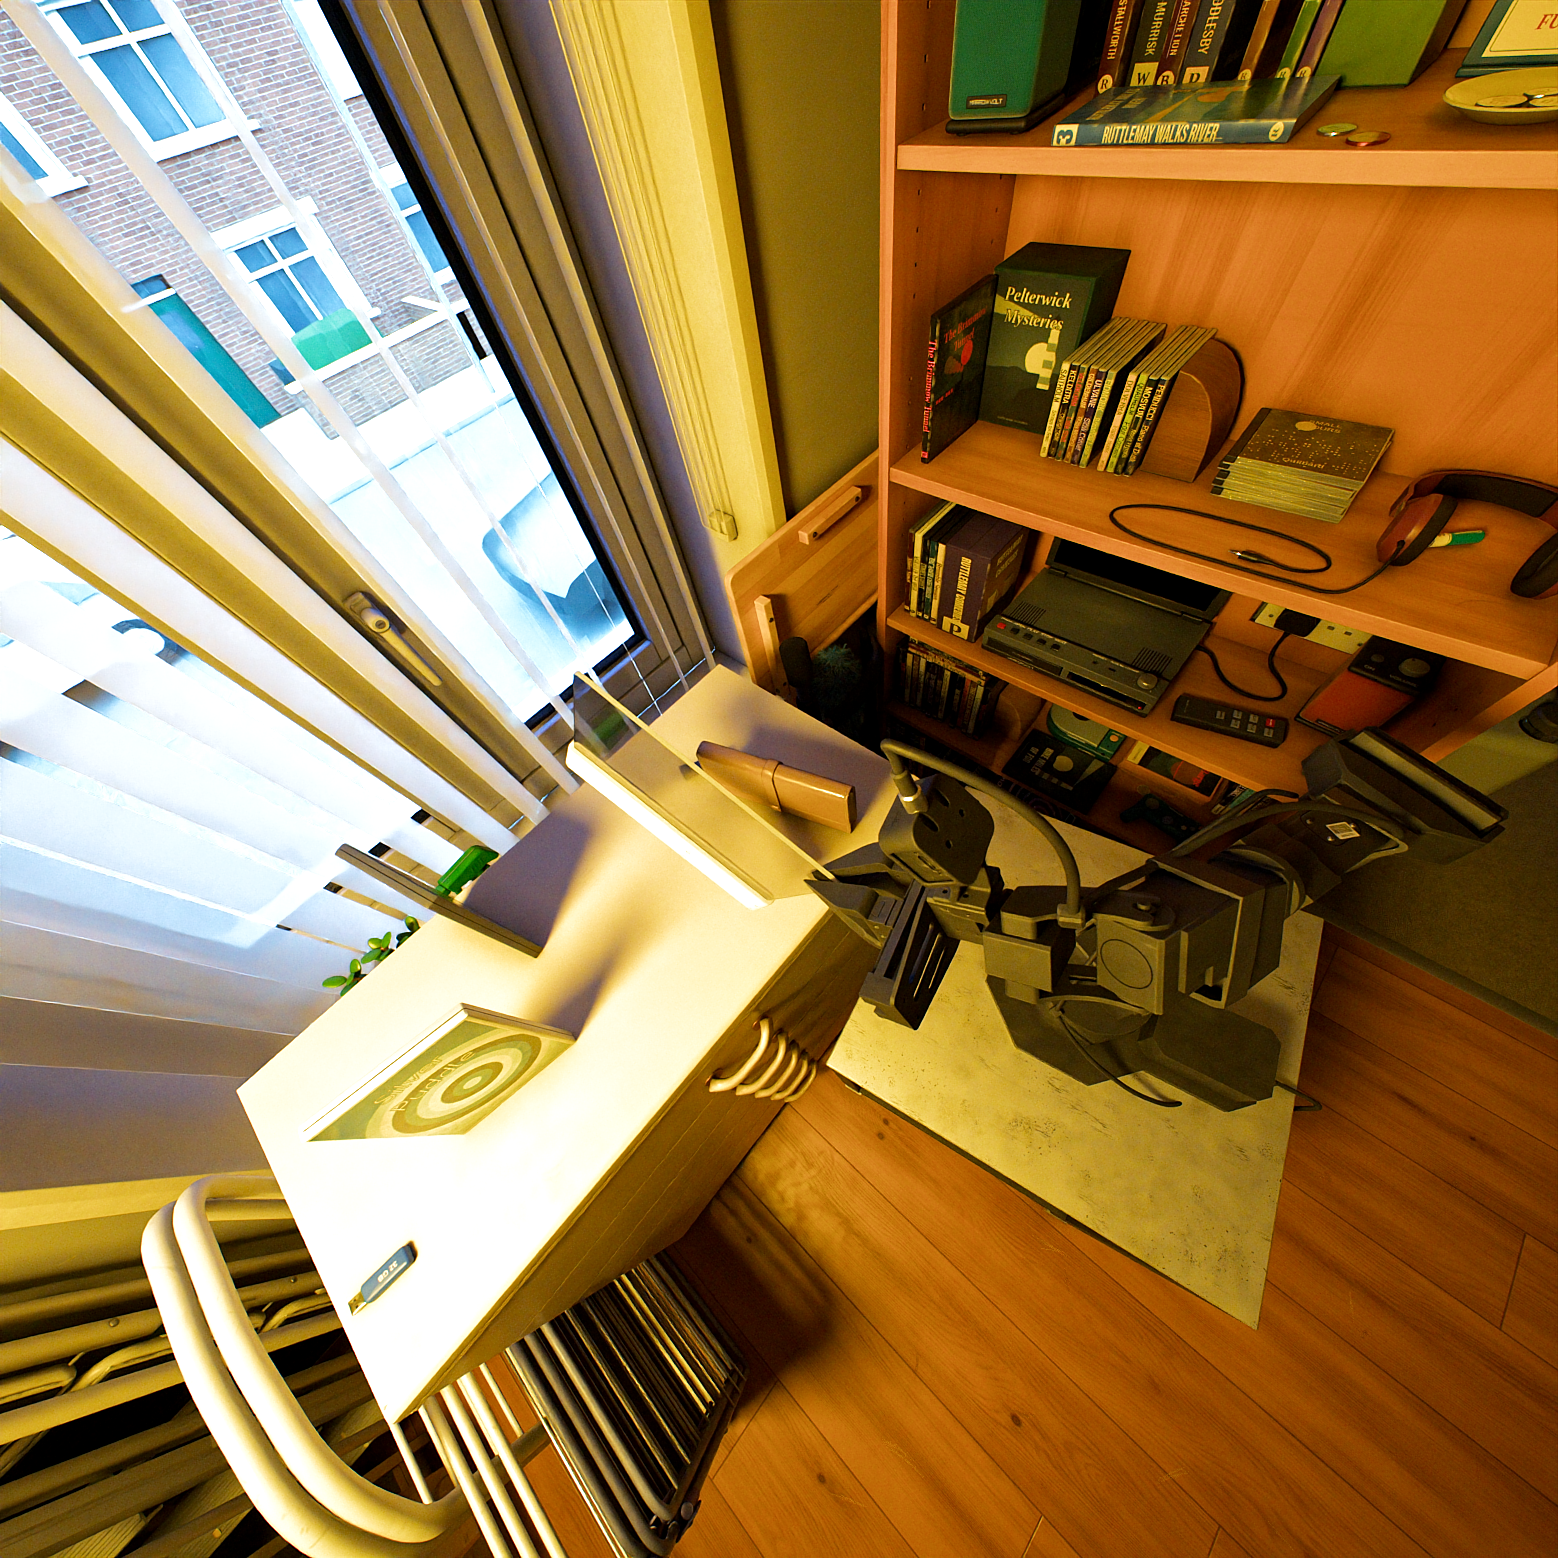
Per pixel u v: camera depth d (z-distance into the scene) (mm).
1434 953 1320
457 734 868
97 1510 606
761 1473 1037
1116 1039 679
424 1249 521
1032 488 800
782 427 840
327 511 620
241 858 750
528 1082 585
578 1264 647
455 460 662
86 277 410
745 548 994
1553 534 628
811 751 755
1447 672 746
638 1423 687
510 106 533
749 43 550
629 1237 777
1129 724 934
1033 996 300
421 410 601
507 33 596
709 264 637
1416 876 1412
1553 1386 962
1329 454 673
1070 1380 1044
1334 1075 1226
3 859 570
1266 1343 1034
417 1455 1103
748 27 543
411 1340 488
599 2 517
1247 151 440
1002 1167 637
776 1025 767
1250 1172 604
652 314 745
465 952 672
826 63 614
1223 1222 587
